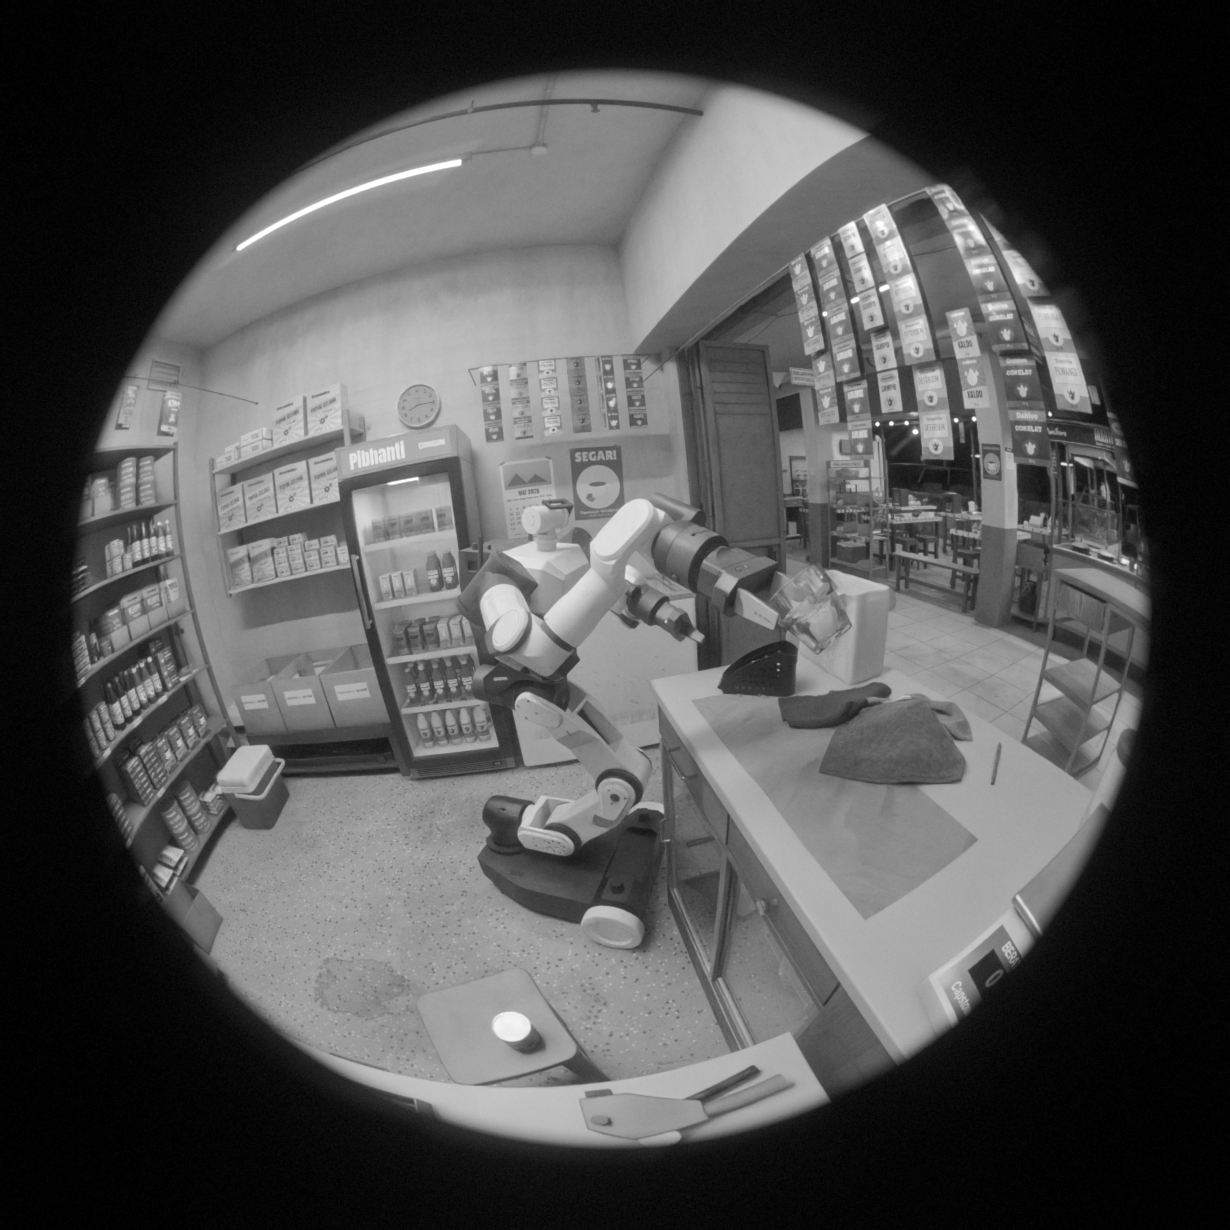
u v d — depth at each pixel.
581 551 1.199
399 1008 0.843
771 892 0.528
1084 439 1.666
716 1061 0.284
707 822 0.827
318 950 0.996
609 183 1.430
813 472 5.733
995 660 2.528
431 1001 0.608
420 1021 0.810
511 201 1.496
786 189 0.677
